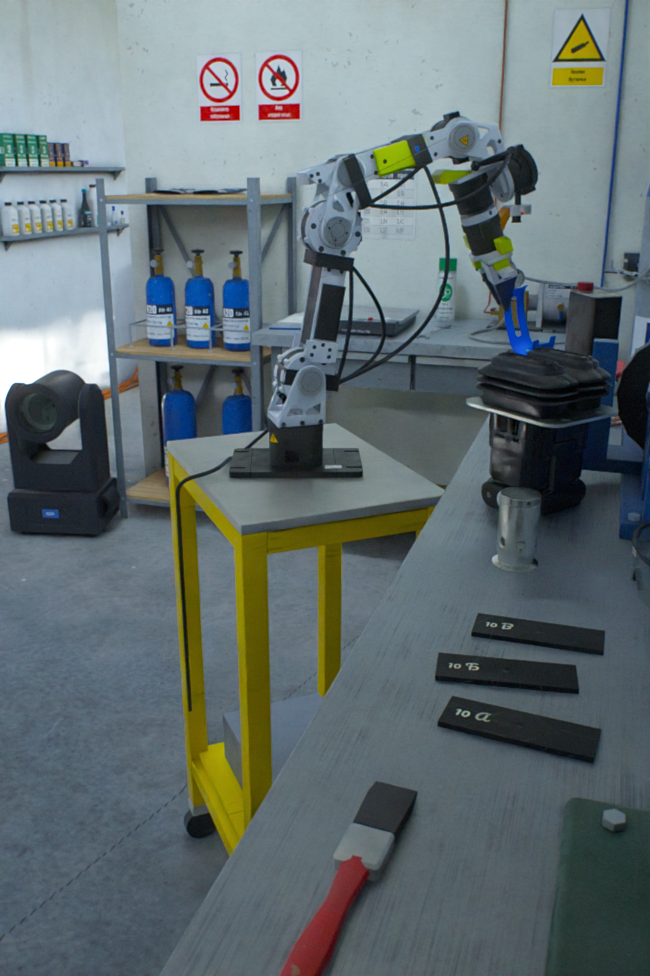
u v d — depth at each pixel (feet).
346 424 11.857
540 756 2.168
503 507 3.141
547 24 9.590
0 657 8.384
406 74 10.212
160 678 8.055
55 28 15.601
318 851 1.862
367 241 10.985
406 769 2.123
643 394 3.909
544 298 10.014
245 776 4.502
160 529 11.432
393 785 2.024
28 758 6.924
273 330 10.042
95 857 5.911
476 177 4.442
